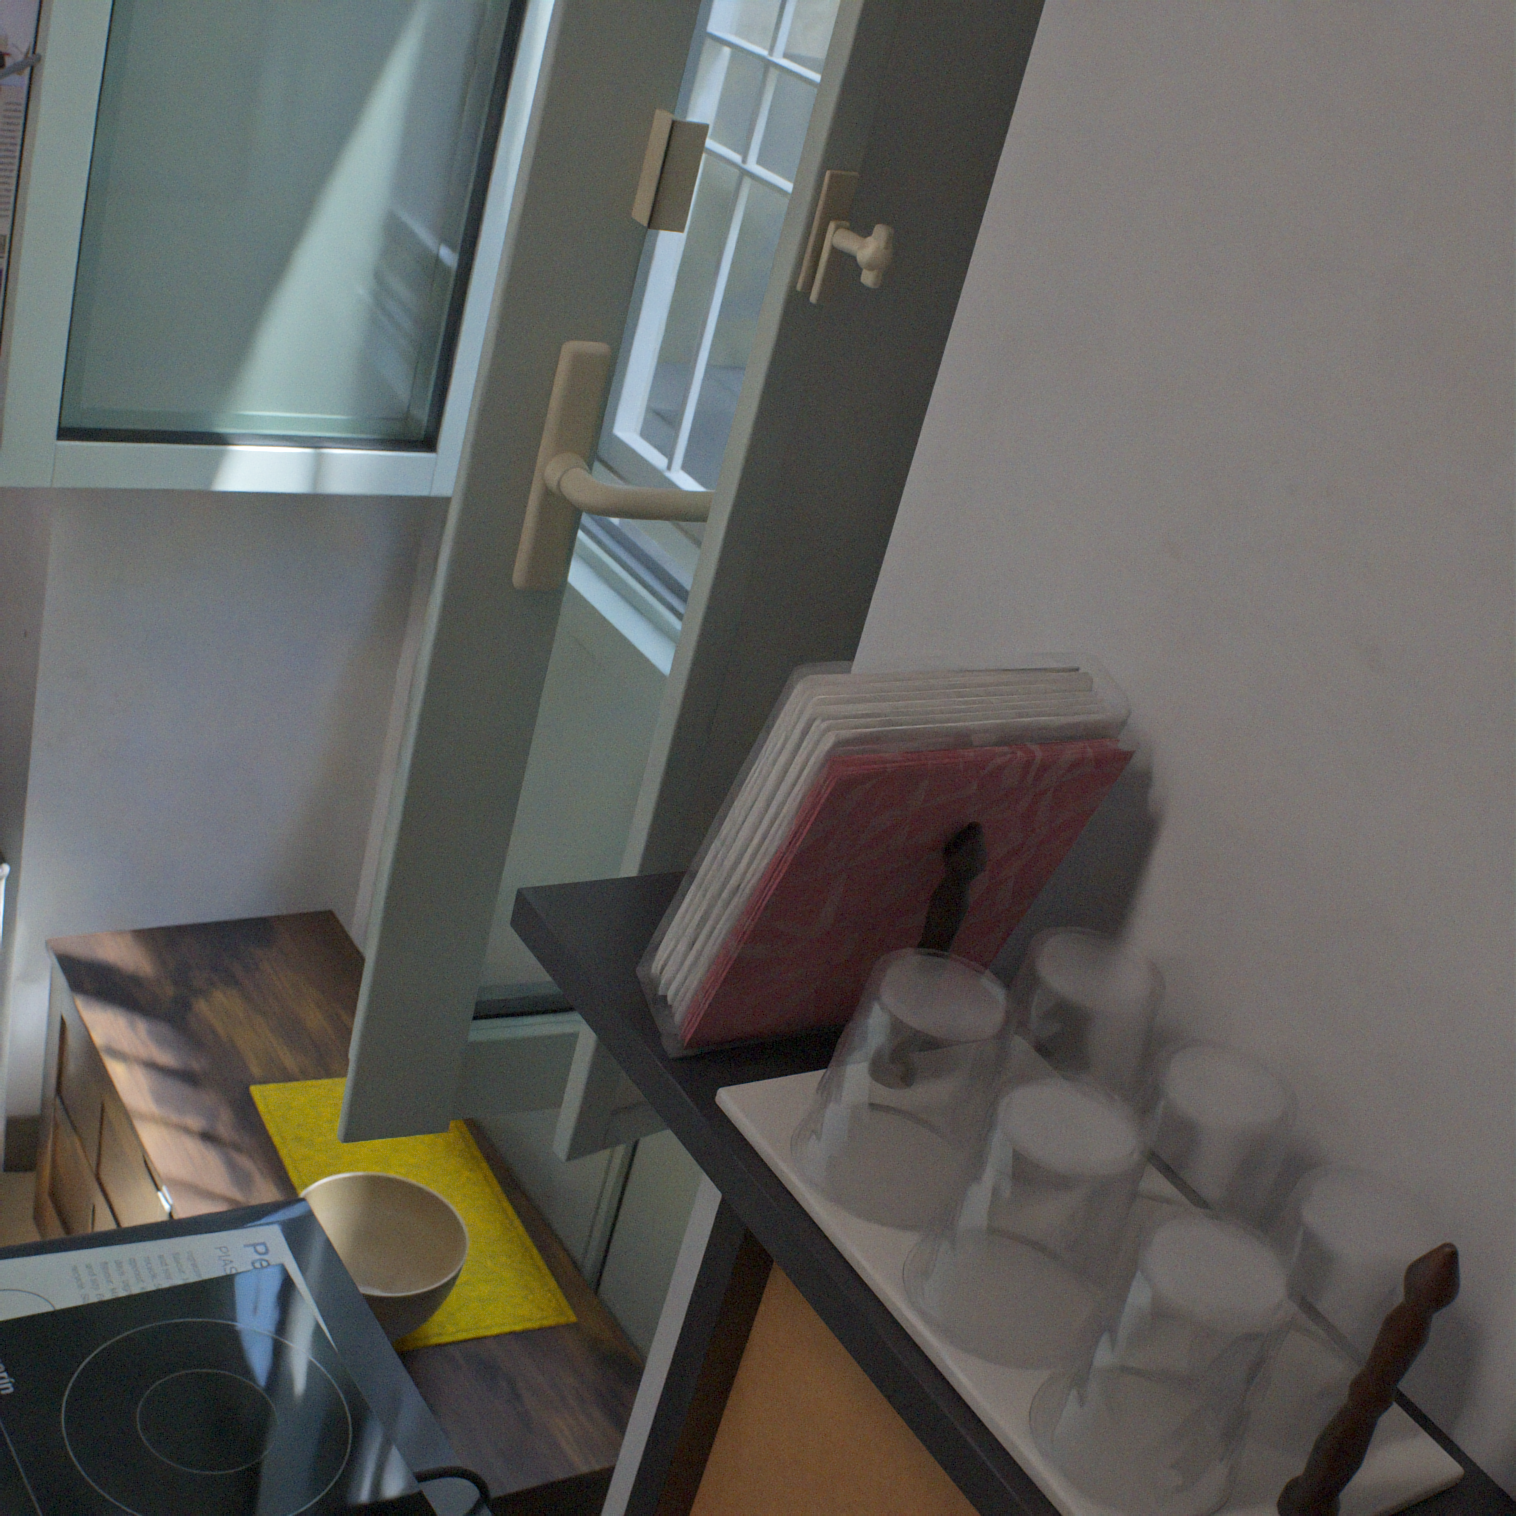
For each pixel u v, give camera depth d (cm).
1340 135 79.2
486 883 127.4
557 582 117.0
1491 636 75.3
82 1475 130.0
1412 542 78.0
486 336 109.1
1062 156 92.5
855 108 99.6
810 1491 114.2
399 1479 137.1
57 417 206.2
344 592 252.4
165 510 237.3
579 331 110.6
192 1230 161.9
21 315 198.8
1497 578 74.9
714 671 114.1
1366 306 78.9
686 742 115.6
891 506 117.6
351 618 254.7
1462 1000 77.4
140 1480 131.0
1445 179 75.2
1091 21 90.2
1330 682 81.9
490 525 114.3
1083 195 91.6
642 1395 131.7
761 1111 85.7
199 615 246.0
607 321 111.1
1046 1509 70.1
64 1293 151.8
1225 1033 87.9
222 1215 164.4
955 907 85.6
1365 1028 81.5
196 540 240.8
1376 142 77.8
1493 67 72.9
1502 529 74.5
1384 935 80.4
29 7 234.4
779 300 103.4
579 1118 126.9
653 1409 130.6
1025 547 96.5
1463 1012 77.4
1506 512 74.3
